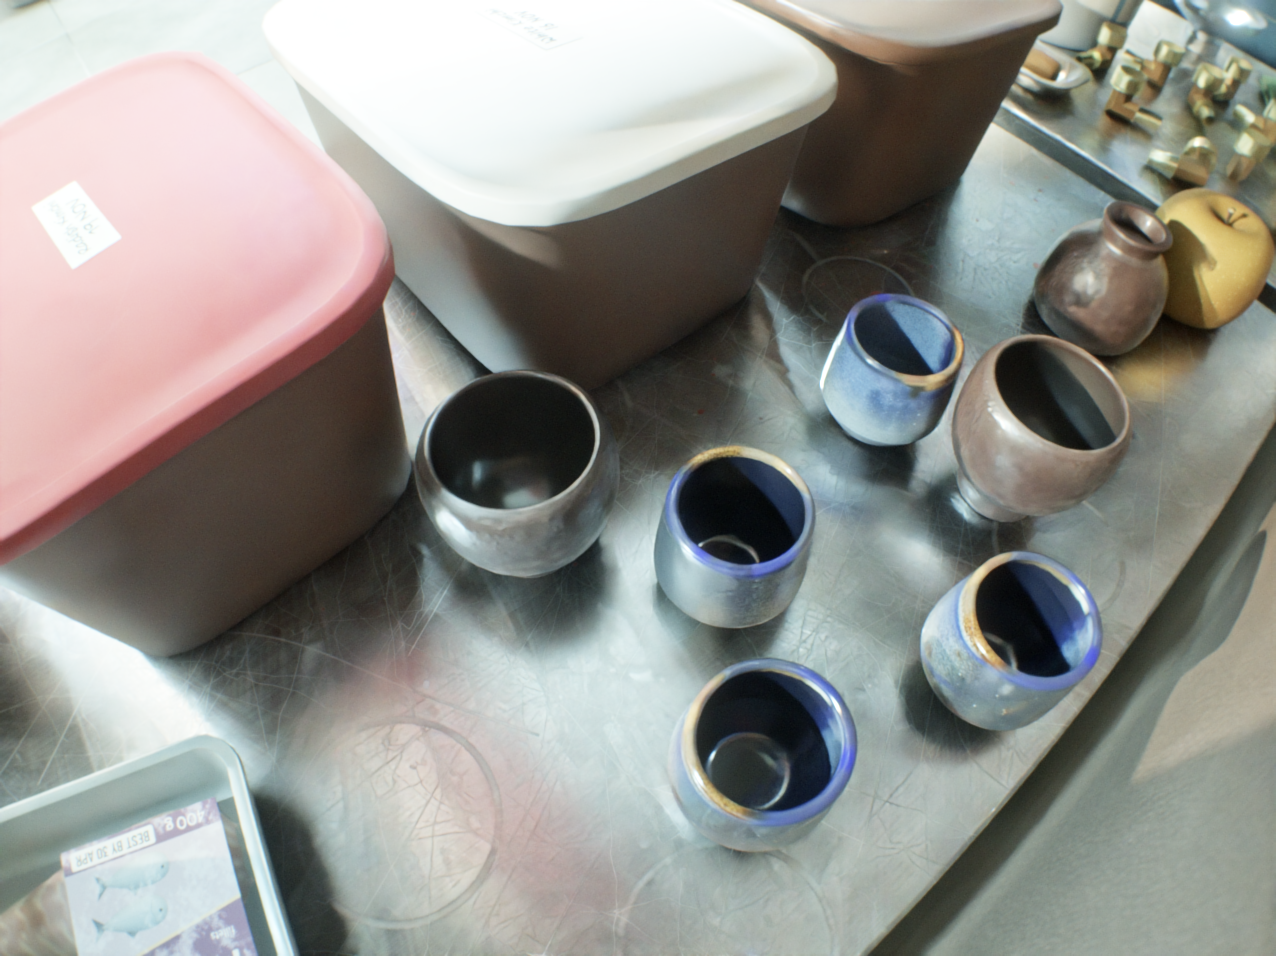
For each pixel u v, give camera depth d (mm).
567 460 384
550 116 333
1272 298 545
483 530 307
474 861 309
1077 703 349
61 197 309
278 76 1050
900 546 396
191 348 253
